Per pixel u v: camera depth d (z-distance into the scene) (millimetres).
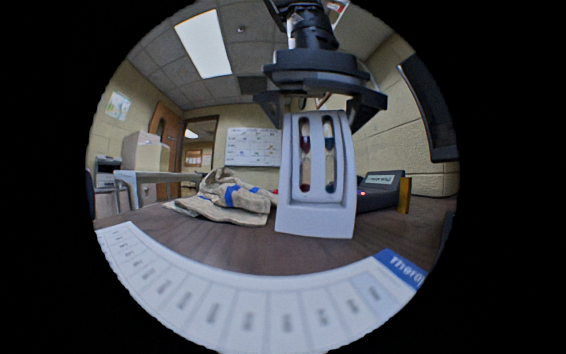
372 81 282
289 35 57
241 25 438
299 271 53
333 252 68
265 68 72
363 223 108
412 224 55
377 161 381
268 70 73
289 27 50
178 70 830
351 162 93
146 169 525
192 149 4822
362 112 88
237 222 125
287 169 119
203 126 3160
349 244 73
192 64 838
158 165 583
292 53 61
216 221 126
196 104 1906
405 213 88
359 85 63
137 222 57
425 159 127
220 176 234
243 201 152
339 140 104
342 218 89
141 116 829
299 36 52
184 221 105
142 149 497
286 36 632
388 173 178
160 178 530
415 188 172
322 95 105
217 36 522
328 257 63
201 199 177
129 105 481
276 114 116
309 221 102
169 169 1680
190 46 516
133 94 464
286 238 99
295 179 123
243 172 2135
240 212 154
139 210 83
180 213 126
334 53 51
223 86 1532
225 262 58
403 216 85
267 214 165
